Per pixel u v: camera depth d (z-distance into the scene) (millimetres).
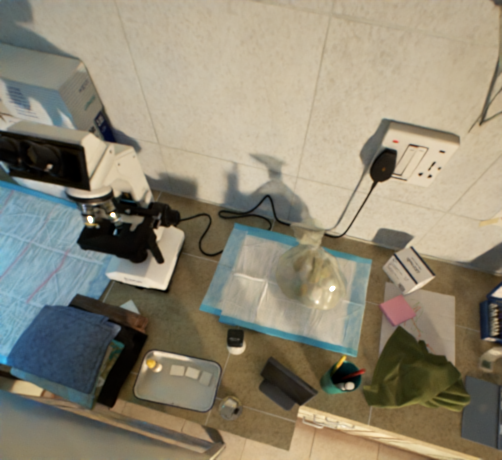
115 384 580
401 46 381
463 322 662
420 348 614
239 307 650
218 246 717
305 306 660
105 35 469
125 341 599
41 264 686
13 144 319
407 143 469
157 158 678
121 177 460
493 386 609
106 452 416
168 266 631
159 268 620
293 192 658
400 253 646
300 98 474
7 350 613
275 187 658
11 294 651
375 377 613
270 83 466
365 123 481
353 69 418
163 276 621
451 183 533
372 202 621
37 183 724
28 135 329
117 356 583
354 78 428
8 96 524
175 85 511
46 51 521
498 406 594
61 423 535
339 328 644
